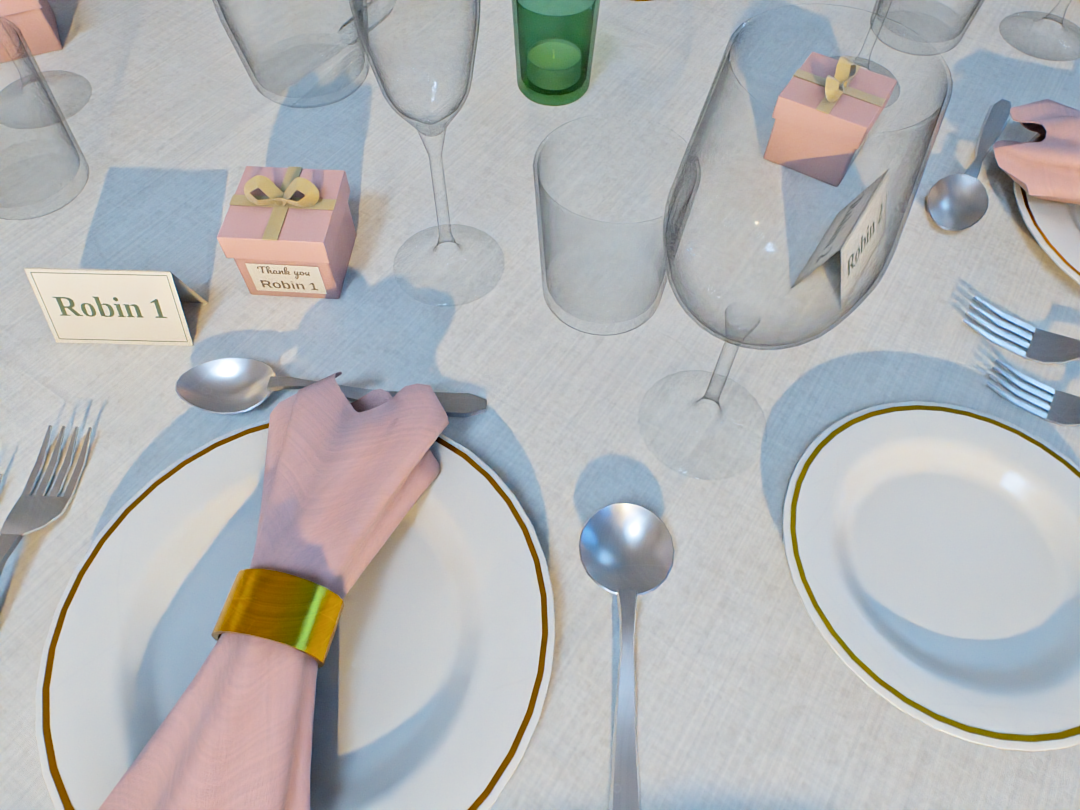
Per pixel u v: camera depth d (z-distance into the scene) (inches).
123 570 12.74
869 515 13.82
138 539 13.04
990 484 14.14
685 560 13.50
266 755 10.10
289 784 10.26
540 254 17.62
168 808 9.68
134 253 17.52
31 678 12.34
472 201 18.58
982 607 12.89
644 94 20.98
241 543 13.44
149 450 14.69
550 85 20.32
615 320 16.55
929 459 14.33
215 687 10.53
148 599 12.65
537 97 20.88
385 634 12.58
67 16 22.93
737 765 11.69
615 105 20.71
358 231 17.99
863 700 12.21
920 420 14.49
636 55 21.99
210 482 13.66
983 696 11.75
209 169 19.13
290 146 19.67
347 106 20.60
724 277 17.25
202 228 18.01
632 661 12.09
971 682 11.93
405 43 22.25
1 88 20.95
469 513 13.36
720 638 12.74
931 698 11.70
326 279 16.24
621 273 17.31
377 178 19.02
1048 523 13.64
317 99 20.75
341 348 16.07
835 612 12.43
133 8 23.20
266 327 16.36
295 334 16.26
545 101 20.78
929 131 20.13
